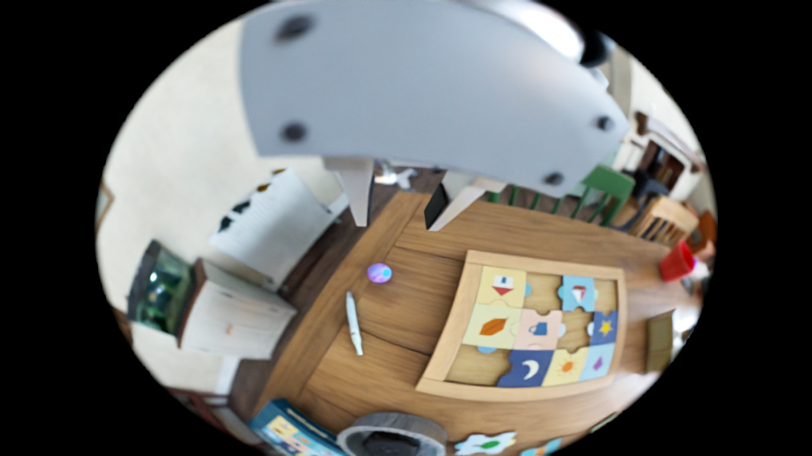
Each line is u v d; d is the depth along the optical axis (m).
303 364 0.168
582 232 0.245
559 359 0.107
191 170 0.388
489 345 0.159
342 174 0.061
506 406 0.081
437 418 0.088
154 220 0.229
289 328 0.848
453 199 0.080
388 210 0.387
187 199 0.417
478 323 0.185
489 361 0.145
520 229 0.287
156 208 0.233
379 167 2.159
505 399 0.088
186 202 0.415
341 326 0.221
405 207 0.384
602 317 0.120
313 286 1.078
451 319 0.197
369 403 0.118
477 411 0.087
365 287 0.266
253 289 0.790
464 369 0.145
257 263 0.838
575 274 0.188
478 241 0.289
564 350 0.114
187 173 0.370
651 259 0.125
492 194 0.419
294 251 1.108
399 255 0.298
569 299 0.166
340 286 0.272
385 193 1.689
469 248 0.283
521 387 0.097
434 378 0.138
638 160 0.449
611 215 0.253
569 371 0.084
